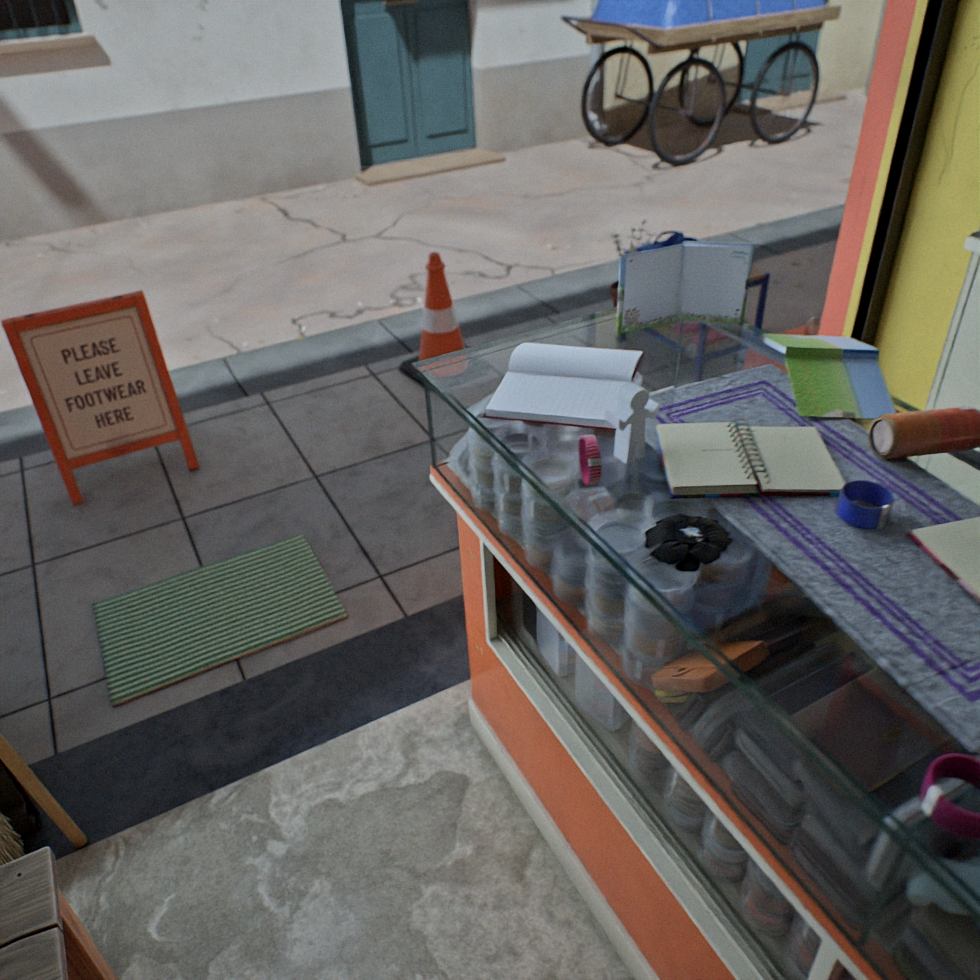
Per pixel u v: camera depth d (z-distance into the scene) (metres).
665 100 6.812
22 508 2.762
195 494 2.788
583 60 6.292
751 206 5.044
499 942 1.552
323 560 2.480
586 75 6.366
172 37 4.964
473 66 6.028
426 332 3.302
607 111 6.204
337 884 1.657
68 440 2.694
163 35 4.937
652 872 1.297
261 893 1.648
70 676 2.141
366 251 4.669
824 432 1.167
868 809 0.701
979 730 0.751
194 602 2.344
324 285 4.277
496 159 6.090
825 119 6.806
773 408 1.226
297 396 3.318
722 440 1.127
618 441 1.129
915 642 0.840
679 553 0.937
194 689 2.088
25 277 4.551
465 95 6.116
